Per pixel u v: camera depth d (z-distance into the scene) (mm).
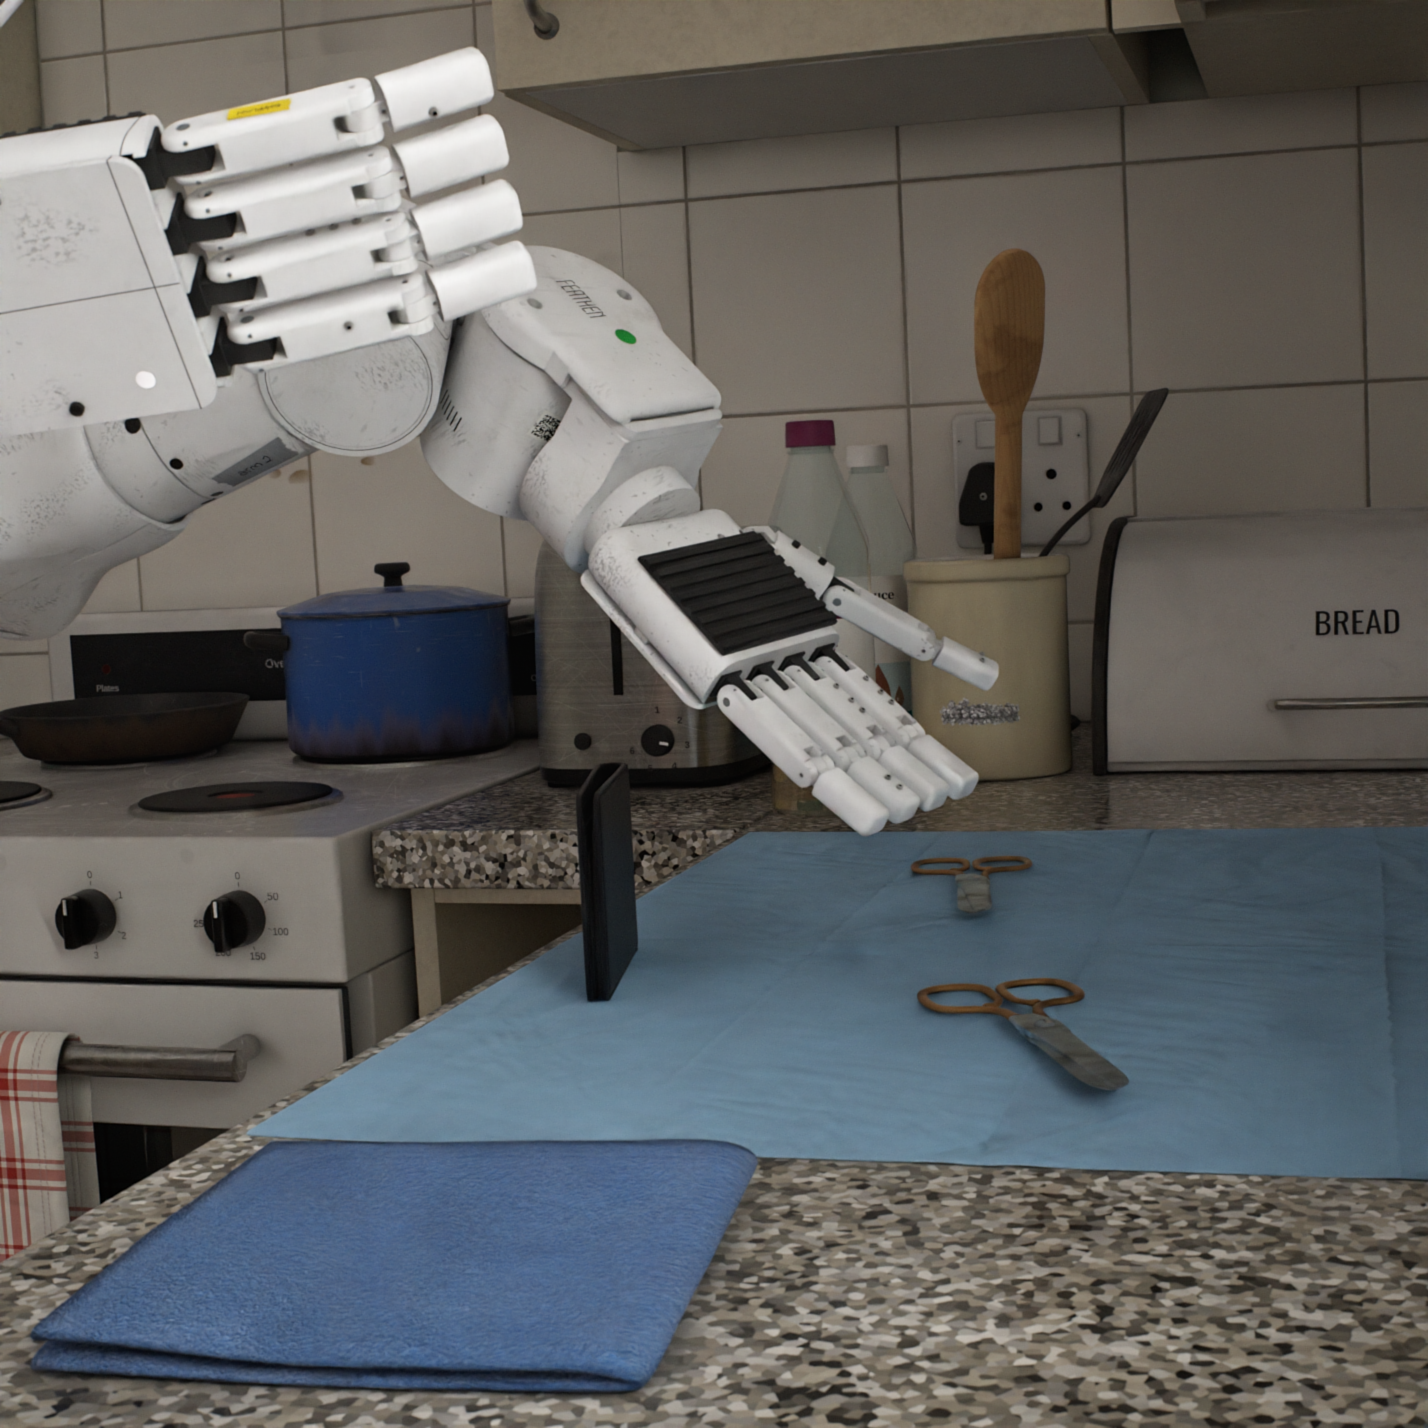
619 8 1628
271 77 2062
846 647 1415
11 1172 1434
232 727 1963
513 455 920
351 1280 567
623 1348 515
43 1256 624
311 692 1815
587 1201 617
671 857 1398
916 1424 485
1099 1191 641
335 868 1424
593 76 1640
